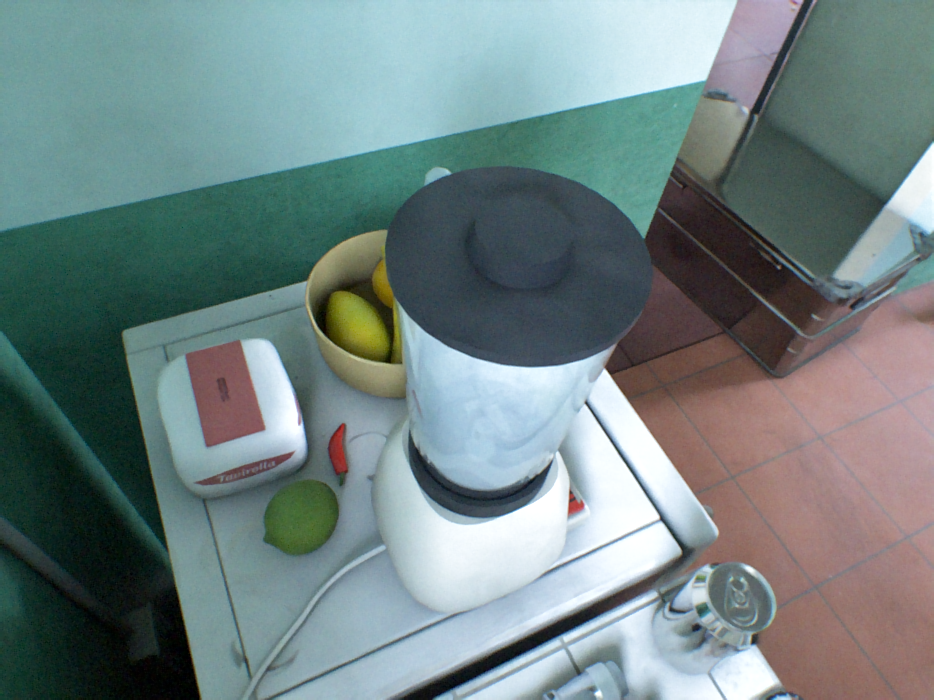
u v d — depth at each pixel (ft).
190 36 2.097
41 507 2.420
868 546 5.243
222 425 1.969
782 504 5.405
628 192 3.672
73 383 2.981
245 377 2.076
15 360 2.668
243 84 2.287
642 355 6.219
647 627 2.030
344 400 2.392
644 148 3.447
